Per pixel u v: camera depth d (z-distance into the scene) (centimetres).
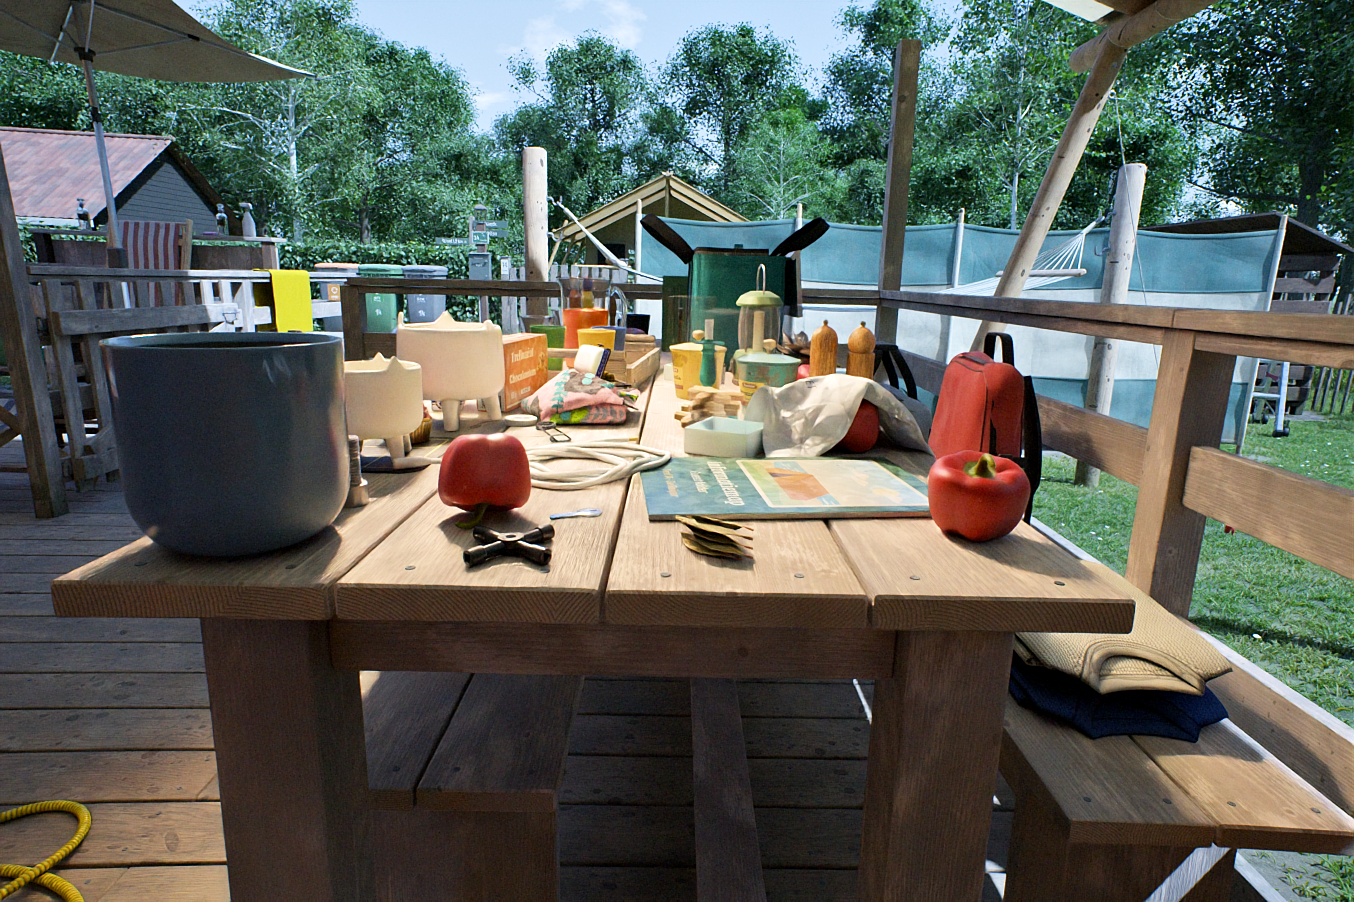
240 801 64.2
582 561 58.0
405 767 81.2
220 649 61.1
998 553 62.2
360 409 79.6
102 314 306.2
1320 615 231.3
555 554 59.3
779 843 132.7
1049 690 94.0
